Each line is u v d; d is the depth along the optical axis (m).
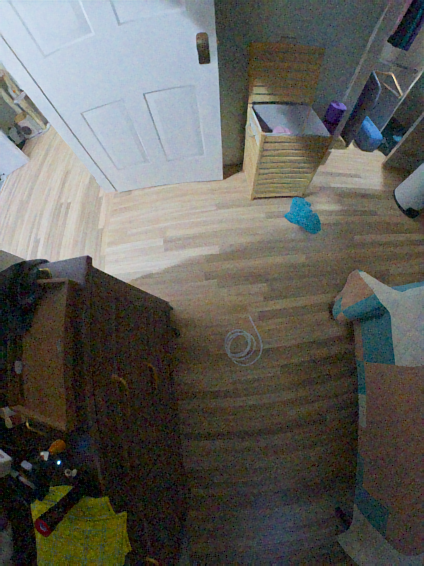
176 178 1.373
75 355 0.329
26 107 1.599
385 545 0.322
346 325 1.073
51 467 0.213
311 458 0.878
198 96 0.749
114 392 0.427
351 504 0.723
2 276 0.344
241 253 1.253
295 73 0.682
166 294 1.232
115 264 1.320
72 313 0.343
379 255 1.156
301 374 1.034
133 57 0.525
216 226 1.316
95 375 0.368
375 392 0.649
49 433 0.288
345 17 0.388
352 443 0.865
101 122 0.828
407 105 1.124
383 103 1.086
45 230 1.495
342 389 0.976
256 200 1.342
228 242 1.280
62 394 0.282
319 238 1.230
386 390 0.592
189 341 1.148
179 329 1.171
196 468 0.934
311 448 0.899
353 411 0.926
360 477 0.602
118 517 0.227
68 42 0.400
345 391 0.969
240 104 0.930
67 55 0.445
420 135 0.924
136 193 1.462
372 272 1.133
